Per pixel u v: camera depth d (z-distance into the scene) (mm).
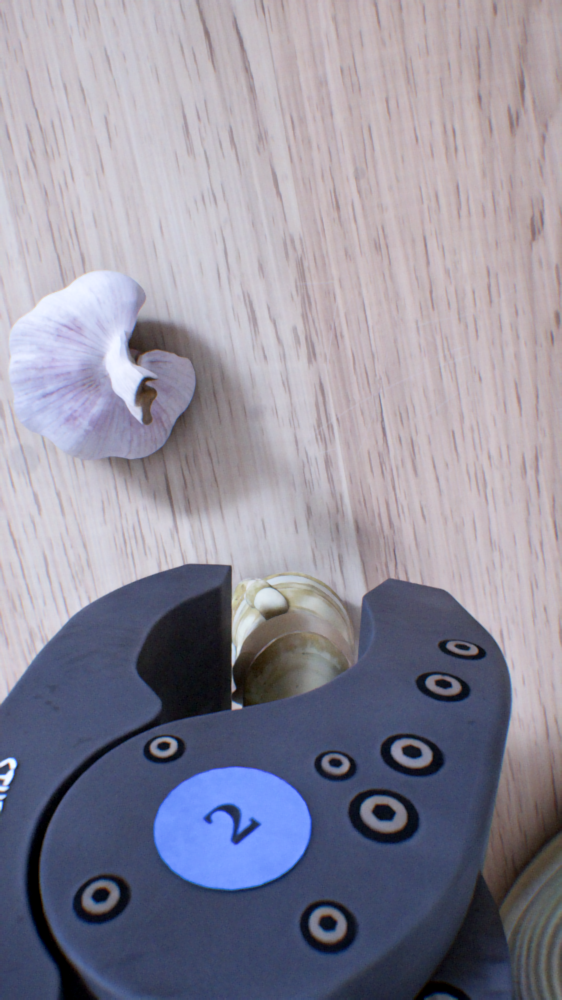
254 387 227
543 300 225
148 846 71
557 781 241
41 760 83
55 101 218
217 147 220
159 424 201
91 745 86
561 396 228
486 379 228
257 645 177
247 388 227
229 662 174
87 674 102
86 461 229
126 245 222
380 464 230
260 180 221
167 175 220
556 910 235
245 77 218
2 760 83
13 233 222
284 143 220
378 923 63
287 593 198
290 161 220
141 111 218
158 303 224
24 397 191
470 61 218
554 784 242
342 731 90
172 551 232
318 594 202
